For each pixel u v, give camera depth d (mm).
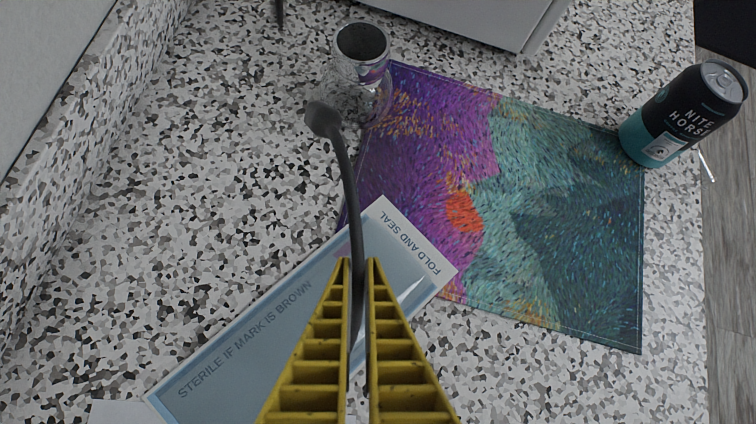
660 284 471
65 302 374
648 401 425
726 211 1675
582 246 468
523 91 531
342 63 399
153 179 422
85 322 371
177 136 441
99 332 370
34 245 352
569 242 467
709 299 1533
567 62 558
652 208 503
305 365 156
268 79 480
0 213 313
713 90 428
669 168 526
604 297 452
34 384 350
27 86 322
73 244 391
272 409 145
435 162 475
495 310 429
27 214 334
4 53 294
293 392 148
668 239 492
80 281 382
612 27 593
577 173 499
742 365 1468
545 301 440
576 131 519
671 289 471
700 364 447
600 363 431
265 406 142
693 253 491
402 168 466
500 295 435
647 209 501
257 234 420
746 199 1711
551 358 425
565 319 437
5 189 319
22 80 316
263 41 496
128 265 392
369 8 537
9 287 338
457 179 472
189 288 394
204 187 428
